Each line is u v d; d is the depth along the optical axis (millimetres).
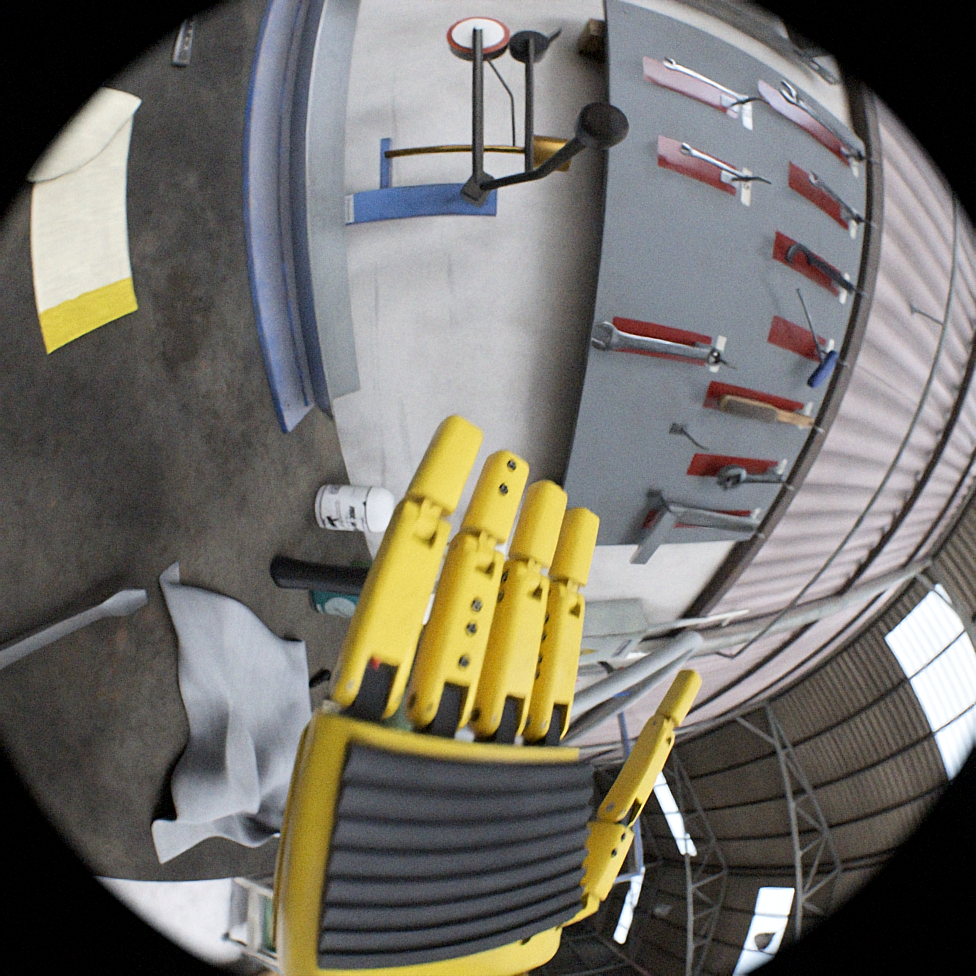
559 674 94
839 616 1497
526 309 481
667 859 4422
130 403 127
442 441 96
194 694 154
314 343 296
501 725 76
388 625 69
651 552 637
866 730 1442
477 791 52
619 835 67
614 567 875
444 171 341
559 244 412
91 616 83
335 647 462
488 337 511
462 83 238
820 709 2337
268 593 301
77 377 80
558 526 114
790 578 1036
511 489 105
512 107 184
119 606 105
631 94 188
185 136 75
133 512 135
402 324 496
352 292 457
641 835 5887
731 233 294
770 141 173
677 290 364
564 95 247
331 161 219
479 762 57
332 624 460
